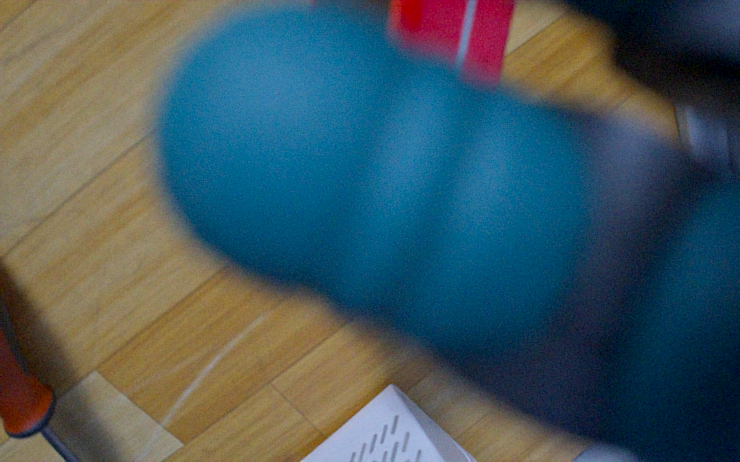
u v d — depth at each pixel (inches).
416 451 6.63
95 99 4.97
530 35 6.68
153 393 6.36
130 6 4.80
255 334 6.65
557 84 7.11
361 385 7.63
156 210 5.62
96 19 4.71
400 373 7.85
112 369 6.03
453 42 3.89
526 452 9.97
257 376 6.88
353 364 7.44
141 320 5.97
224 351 6.56
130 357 6.07
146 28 4.94
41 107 4.77
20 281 5.23
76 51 4.74
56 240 5.27
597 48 7.17
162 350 6.21
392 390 7.46
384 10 3.99
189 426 6.74
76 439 6.14
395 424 7.13
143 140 5.31
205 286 6.15
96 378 5.98
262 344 6.74
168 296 6.01
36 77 4.65
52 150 4.95
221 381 6.69
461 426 8.86
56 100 4.81
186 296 6.10
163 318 6.08
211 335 6.41
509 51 6.64
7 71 4.51
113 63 4.92
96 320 5.75
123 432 6.38
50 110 4.82
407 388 8.02
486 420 9.07
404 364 7.81
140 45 4.97
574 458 10.86
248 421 7.09
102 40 4.80
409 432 6.89
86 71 4.84
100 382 6.02
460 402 8.62
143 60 5.03
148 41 4.99
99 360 5.92
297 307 6.75
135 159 5.34
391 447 6.85
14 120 4.69
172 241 5.81
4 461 5.81
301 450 7.65
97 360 5.91
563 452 10.54
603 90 7.48
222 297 6.29
